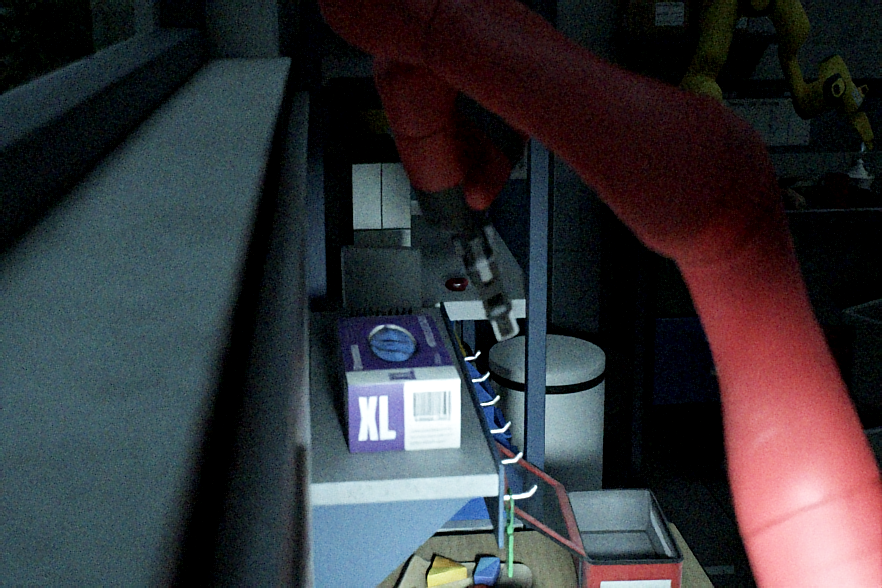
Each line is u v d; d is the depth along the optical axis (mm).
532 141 1832
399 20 867
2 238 554
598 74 764
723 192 709
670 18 4226
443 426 1243
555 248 4534
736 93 4488
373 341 1361
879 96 4564
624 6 4245
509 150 985
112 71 948
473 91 844
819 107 4015
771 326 746
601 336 4554
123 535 277
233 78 1336
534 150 1835
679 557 1635
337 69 1807
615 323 4537
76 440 332
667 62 4440
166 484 304
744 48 4464
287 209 883
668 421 4734
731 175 709
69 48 8245
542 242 1867
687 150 717
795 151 4569
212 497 569
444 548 1820
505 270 2092
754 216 751
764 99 4506
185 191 687
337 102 4319
